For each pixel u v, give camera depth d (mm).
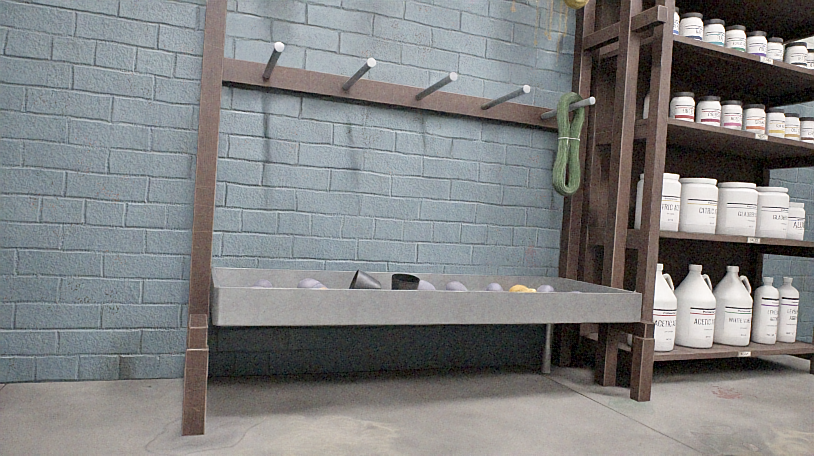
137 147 1594
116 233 1584
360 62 1820
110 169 1571
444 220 1954
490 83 1996
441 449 1269
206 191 1386
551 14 2076
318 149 1783
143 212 1607
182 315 1658
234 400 1501
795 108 2585
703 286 2028
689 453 1330
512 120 2001
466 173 1977
